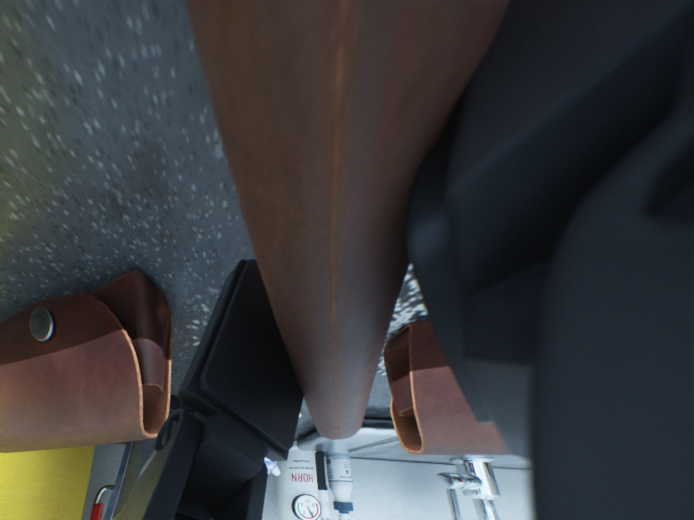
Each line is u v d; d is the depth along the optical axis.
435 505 0.599
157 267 0.106
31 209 0.093
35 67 0.070
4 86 0.073
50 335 0.117
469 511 0.615
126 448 0.216
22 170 0.085
